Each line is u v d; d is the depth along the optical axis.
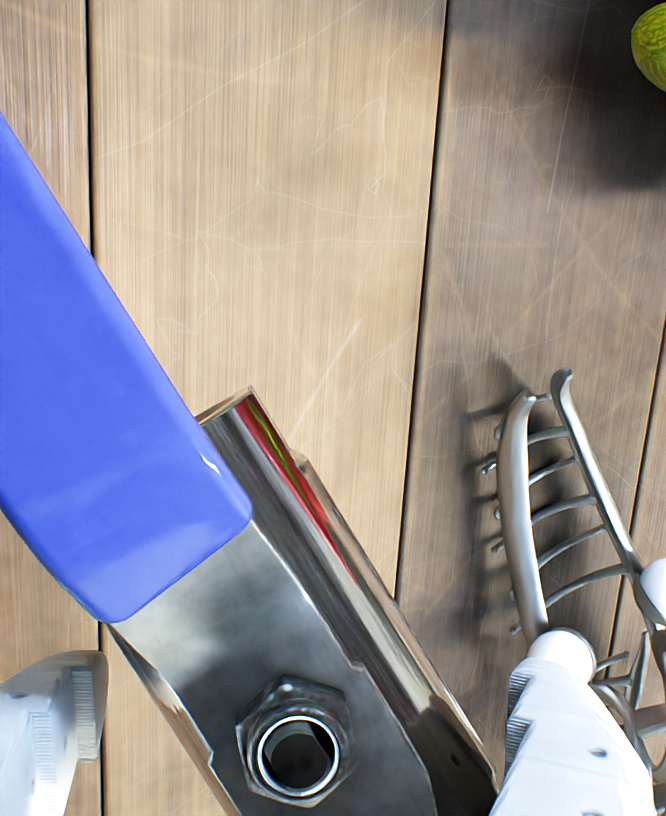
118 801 0.197
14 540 0.170
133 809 0.199
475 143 0.184
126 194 0.160
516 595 0.213
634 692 0.242
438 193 0.184
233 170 0.166
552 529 0.224
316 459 0.191
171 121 0.159
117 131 0.156
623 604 0.242
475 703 0.231
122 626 0.096
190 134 0.161
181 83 0.158
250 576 0.099
